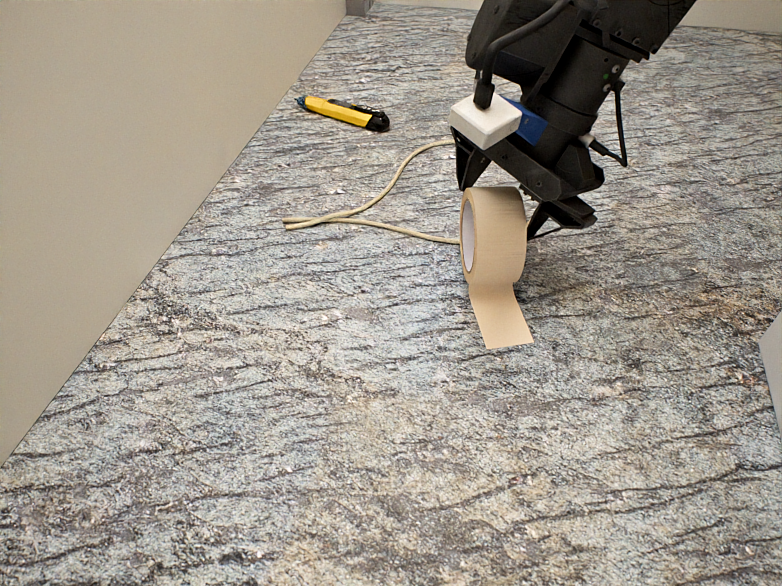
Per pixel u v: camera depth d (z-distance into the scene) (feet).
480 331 1.645
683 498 1.286
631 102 2.662
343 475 1.326
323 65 2.959
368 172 2.239
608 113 2.585
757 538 1.222
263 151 2.352
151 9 1.632
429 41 3.188
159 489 1.302
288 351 1.592
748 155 2.329
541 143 1.459
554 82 1.385
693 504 1.276
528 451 1.370
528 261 1.862
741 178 2.209
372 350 1.594
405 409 1.455
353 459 1.355
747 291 1.762
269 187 2.166
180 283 1.789
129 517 1.255
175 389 1.500
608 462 1.350
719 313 1.696
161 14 1.682
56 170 1.370
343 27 3.340
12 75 1.208
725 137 2.432
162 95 1.748
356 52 3.079
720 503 1.278
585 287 1.775
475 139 1.234
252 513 1.262
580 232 1.970
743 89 2.759
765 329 1.650
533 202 2.096
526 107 1.413
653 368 1.549
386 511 1.265
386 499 1.285
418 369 1.547
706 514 1.260
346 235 1.959
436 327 1.656
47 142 1.329
